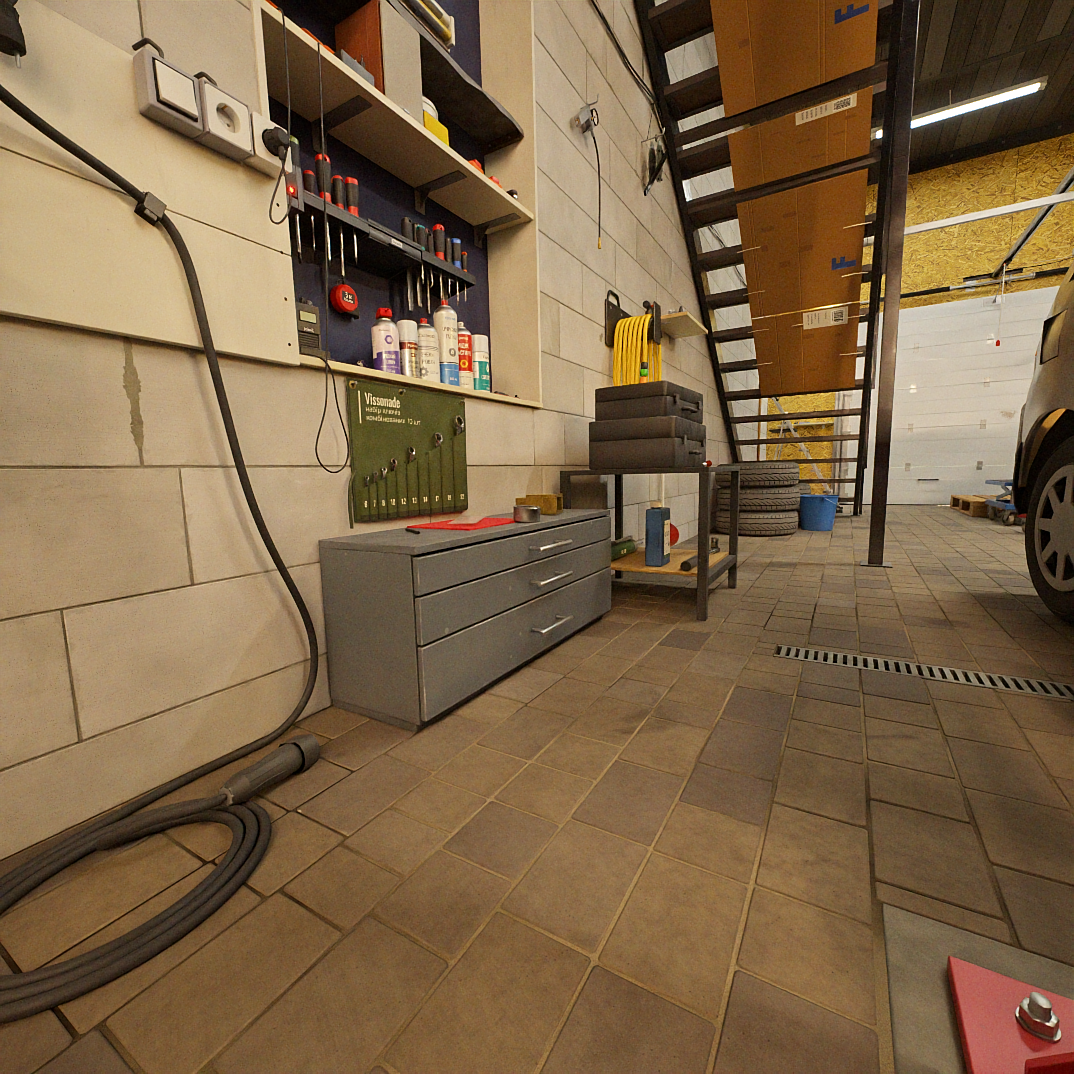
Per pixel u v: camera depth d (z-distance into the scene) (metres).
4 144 0.651
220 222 0.874
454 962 0.535
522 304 1.817
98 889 0.641
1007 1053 0.424
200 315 0.839
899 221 2.344
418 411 1.316
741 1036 0.457
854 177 2.679
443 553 1.008
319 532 1.093
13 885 0.635
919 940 0.544
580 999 0.492
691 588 2.170
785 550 3.088
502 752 0.935
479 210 1.683
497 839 0.710
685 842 0.696
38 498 0.710
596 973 0.517
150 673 0.836
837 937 0.551
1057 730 0.961
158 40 0.804
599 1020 0.473
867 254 6.117
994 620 1.630
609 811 0.763
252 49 0.926
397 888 0.632
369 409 1.182
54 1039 0.469
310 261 1.264
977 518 4.554
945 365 5.832
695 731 0.989
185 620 0.877
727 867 0.651
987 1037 0.436
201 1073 0.441
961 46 4.043
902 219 2.338
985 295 5.632
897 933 0.553
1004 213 3.644
